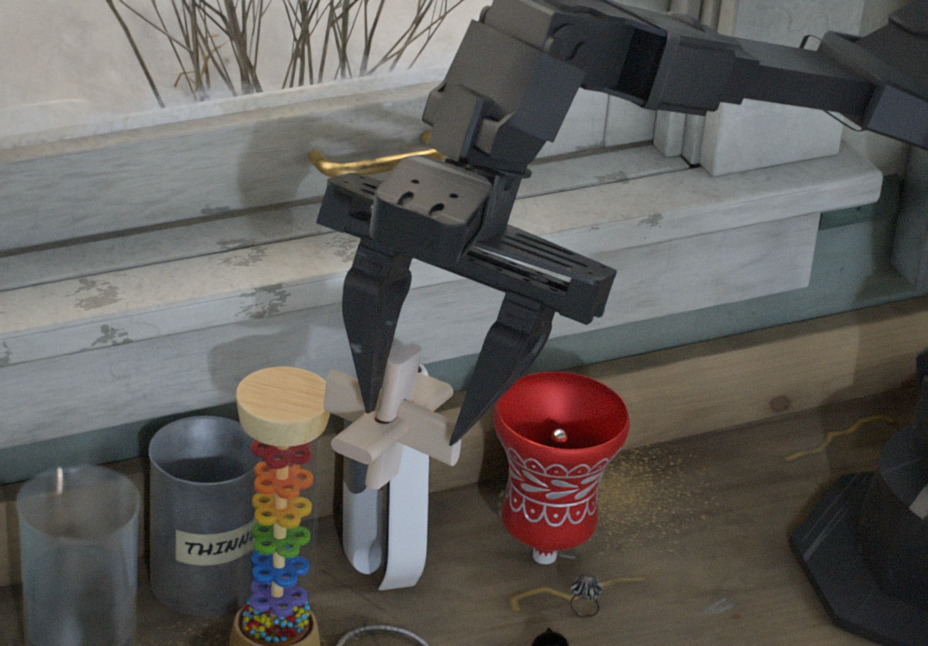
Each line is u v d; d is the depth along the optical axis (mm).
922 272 1944
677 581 1827
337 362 1791
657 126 1854
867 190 1859
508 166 1365
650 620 1791
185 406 1758
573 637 1772
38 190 1684
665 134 1845
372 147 1773
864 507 1834
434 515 1867
